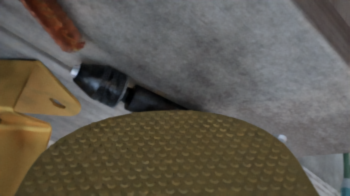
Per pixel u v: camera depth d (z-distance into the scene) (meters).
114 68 0.176
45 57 0.183
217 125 0.155
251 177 0.122
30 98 0.223
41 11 0.129
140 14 0.138
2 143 0.200
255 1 0.120
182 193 0.116
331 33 0.134
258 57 0.145
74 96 0.213
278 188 0.117
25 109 0.240
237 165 0.128
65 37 0.147
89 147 0.142
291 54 0.139
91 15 0.145
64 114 0.234
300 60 0.141
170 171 0.125
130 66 0.171
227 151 0.137
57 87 0.202
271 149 0.138
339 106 0.164
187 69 0.163
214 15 0.130
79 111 0.225
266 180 0.121
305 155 0.216
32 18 0.155
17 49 0.180
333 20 0.139
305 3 0.124
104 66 0.170
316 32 0.128
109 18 0.144
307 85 0.155
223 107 0.187
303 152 0.213
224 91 0.173
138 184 0.119
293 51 0.138
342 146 0.196
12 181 0.188
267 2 0.119
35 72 0.192
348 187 1.099
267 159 0.132
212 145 0.140
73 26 0.152
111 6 0.137
